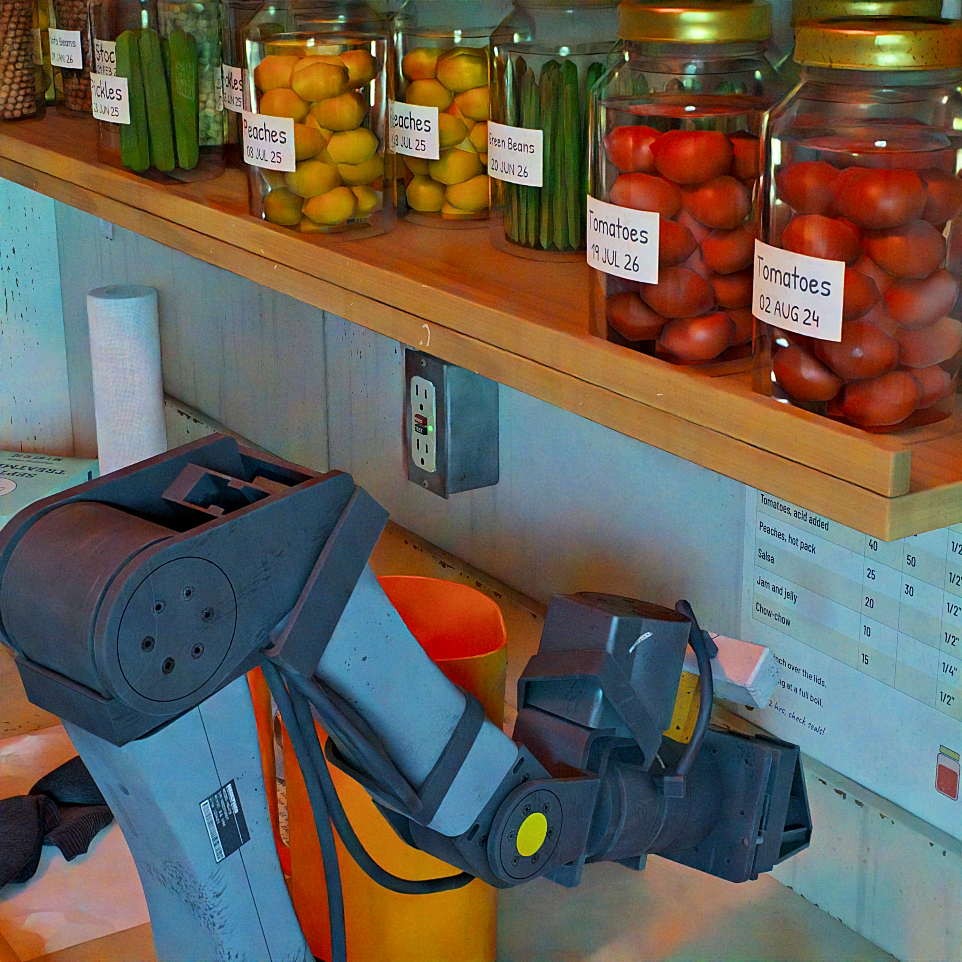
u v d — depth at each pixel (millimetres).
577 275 1144
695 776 976
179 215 1299
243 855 736
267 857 746
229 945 745
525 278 1137
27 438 2254
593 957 1146
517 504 1448
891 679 1122
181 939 768
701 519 1255
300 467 751
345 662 758
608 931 1173
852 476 770
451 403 1414
